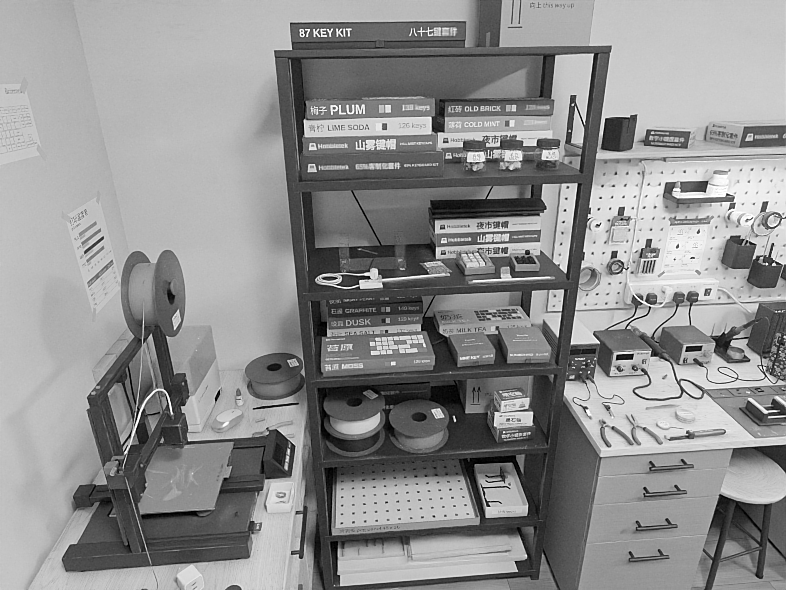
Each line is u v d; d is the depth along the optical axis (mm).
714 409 1661
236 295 1862
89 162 1529
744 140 1594
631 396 1732
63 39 1418
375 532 1812
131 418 1730
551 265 1608
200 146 1655
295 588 1579
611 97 1696
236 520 1249
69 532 1281
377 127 1313
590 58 1644
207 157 1670
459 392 1997
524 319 1808
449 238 1647
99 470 1506
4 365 1124
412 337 1681
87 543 1187
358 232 1807
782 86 1725
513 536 2046
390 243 1831
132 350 1164
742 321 2074
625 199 1814
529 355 1611
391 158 1335
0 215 1133
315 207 1761
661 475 1569
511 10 1250
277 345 1953
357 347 1627
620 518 1627
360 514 1861
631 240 1876
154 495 1258
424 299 1926
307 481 2166
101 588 1142
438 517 1843
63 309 1359
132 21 1507
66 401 1354
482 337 1674
